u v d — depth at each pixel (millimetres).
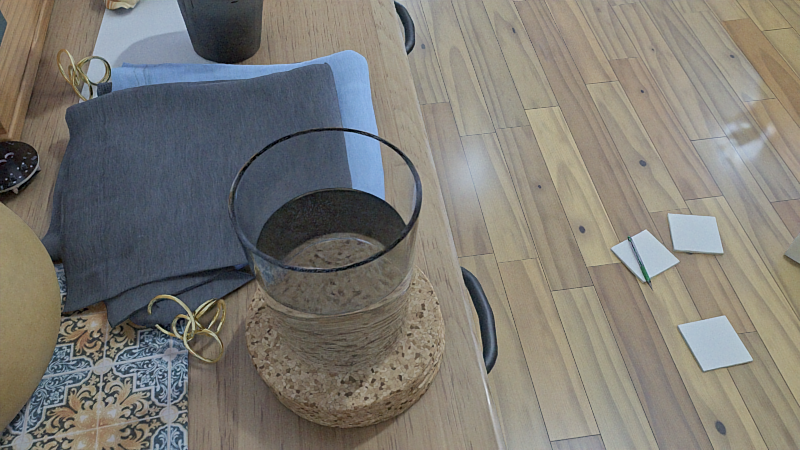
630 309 1379
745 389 1271
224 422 339
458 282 390
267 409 343
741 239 1488
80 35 538
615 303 1388
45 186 439
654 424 1230
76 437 333
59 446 330
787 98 1771
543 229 1510
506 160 1644
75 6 562
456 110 1757
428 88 1812
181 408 342
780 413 1242
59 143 463
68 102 489
